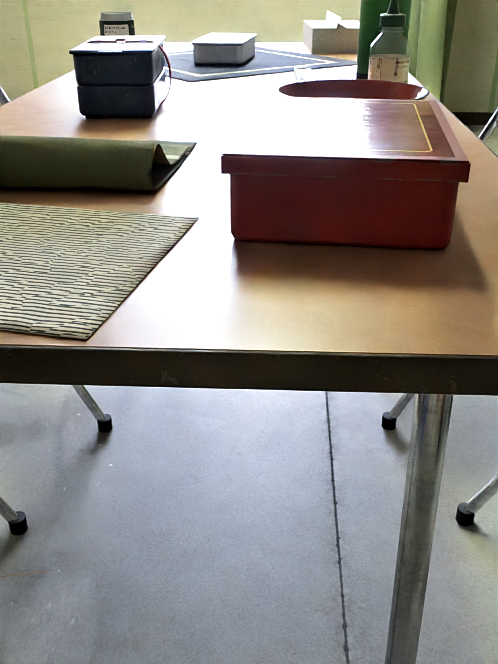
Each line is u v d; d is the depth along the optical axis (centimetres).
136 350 34.8
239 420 149.8
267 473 134.3
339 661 98.1
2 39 410.7
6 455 139.4
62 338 35.9
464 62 403.5
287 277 42.7
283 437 144.4
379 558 115.0
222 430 146.6
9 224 51.2
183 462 137.3
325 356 34.4
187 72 121.7
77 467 136.0
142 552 116.4
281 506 126.1
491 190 58.8
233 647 100.2
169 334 36.2
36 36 408.9
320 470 135.0
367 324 37.1
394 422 145.8
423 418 46.3
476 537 119.2
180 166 66.0
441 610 105.8
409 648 55.0
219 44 126.4
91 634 102.2
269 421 149.5
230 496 128.5
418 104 59.9
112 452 140.2
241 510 125.2
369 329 36.6
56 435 145.3
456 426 147.6
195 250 46.8
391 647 55.7
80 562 114.5
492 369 34.2
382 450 140.5
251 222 47.1
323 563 114.1
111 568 113.3
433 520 49.9
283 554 115.9
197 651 99.6
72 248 46.9
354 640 101.2
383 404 155.1
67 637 101.8
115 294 40.3
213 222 51.8
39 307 38.8
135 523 122.4
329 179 45.0
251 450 140.6
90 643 100.9
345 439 143.7
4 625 103.6
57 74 418.3
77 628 103.1
